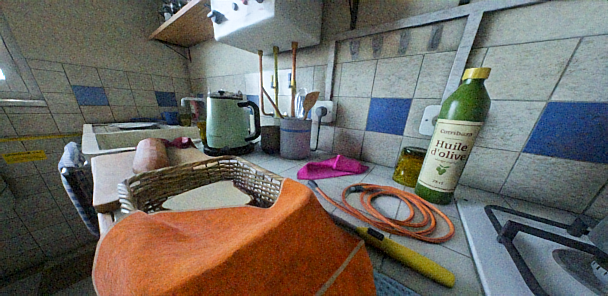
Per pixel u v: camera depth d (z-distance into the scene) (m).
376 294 0.150
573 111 0.304
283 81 0.717
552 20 0.299
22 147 0.826
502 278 0.184
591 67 0.283
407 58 0.435
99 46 0.941
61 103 0.884
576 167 0.316
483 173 0.398
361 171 0.477
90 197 0.546
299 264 0.156
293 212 0.174
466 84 0.281
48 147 0.884
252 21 0.456
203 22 0.790
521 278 0.185
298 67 0.661
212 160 0.323
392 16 0.439
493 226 0.257
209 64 1.083
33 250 0.923
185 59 1.270
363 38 0.493
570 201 0.330
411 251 0.196
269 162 0.519
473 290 0.178
